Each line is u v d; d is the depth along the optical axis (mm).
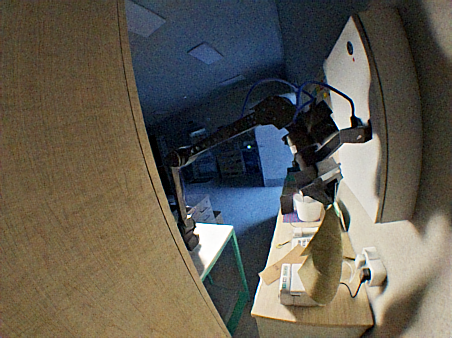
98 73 151
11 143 72
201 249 754
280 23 1352
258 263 1493
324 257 269
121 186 177
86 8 116
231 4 1079
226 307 871
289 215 897
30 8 59
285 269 433
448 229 77
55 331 62
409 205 160
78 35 118
